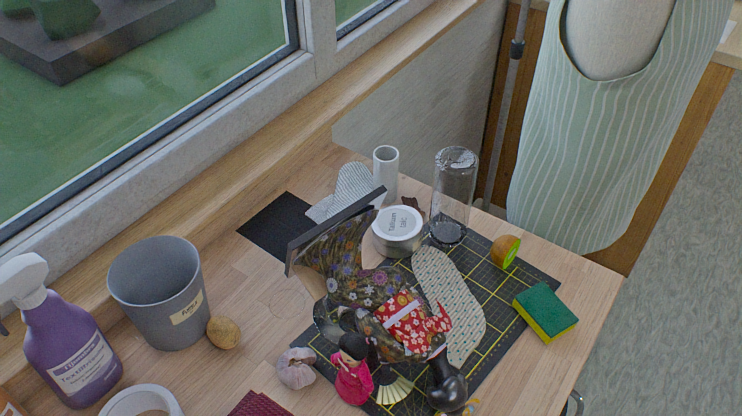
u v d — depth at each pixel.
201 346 0.812
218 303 0.864
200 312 0.787
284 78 1.011
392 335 0.733
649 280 2.018
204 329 0.819
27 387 0.744
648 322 1.894
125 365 0.790
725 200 2.307
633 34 0.721
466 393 0.717
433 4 1.409
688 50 0.746
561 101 0.851
